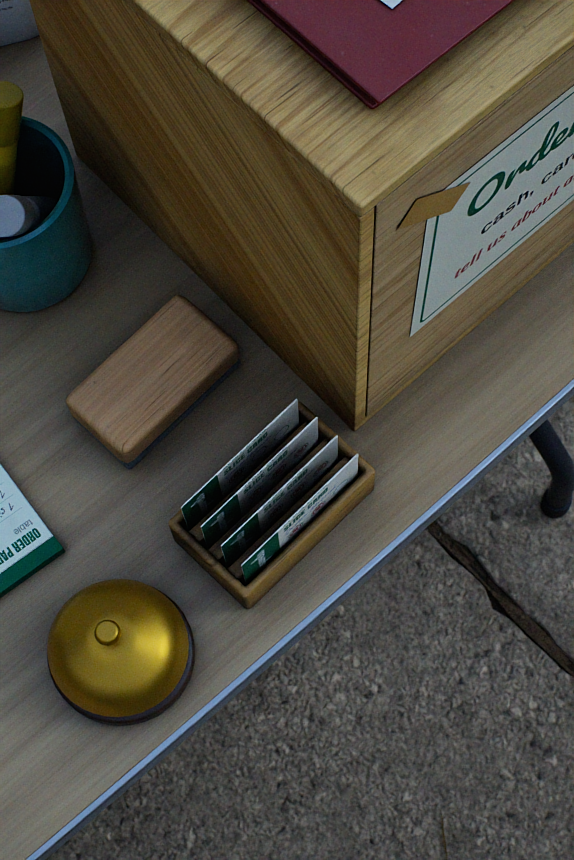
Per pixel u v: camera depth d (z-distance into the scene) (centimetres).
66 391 89.6
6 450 88.5
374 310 73.9
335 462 85.4
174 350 86.8
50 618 85.0
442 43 63.7
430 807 153.7
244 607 84.6
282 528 80.2
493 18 65.5
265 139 65.7
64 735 82.7
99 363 90.1
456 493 87.0
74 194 84.3
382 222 65.5
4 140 83.3
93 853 153.1
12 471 88.0
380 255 68.5
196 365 86.4
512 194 75.6
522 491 164.9
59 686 81.4
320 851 152.5
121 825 154.0
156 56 69.3
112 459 88.1
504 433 87.8
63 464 88.0
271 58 65.1
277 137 64.3
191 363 86.5
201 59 65.3
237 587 82.0
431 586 161.6
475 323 89.4
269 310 84.4
